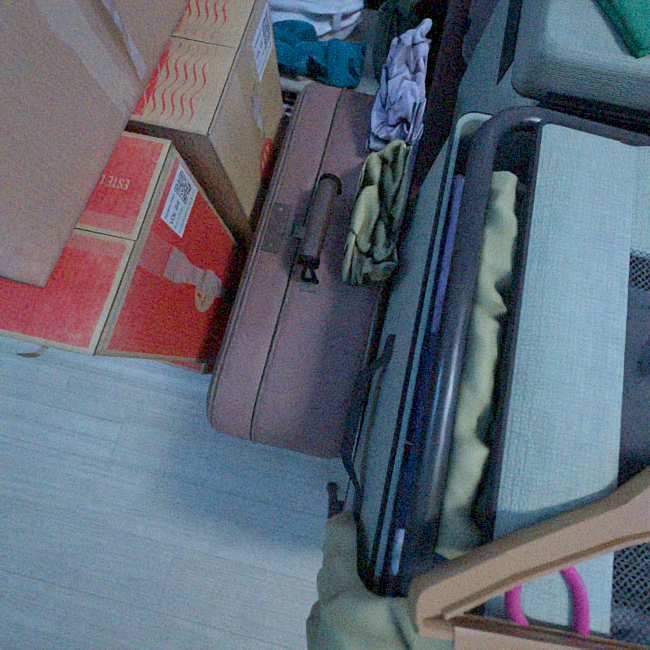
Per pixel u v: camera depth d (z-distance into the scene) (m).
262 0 0.394
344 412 0.406
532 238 0.244
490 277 0.254
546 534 0.181
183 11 0.371
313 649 0.223
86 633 0.851
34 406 0.964
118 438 0.948
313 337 0.423
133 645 0.846
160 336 0.404
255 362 0.416
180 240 0.400
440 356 0.237
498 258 0.254
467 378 0.236
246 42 0.379
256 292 0.435
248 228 0.566
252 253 0.450
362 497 0.329
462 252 0.251
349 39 0.813
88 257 0.312
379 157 0.421
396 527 0.252
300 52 0.719
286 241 0.450
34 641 0.846
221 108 0.358
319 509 0.914
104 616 0.858
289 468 0.935
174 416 0.961
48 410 0.962
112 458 0.937
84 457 0.937
